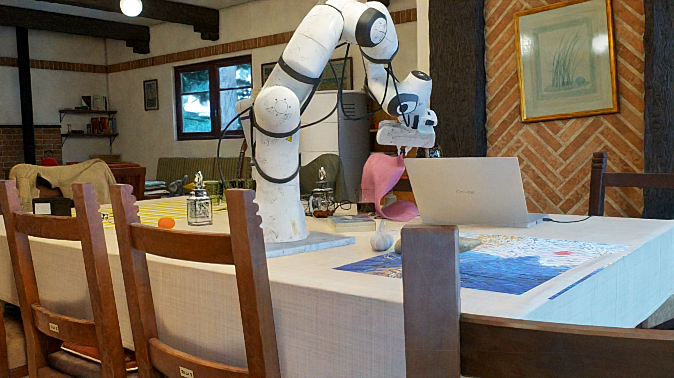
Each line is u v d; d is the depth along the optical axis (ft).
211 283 4.317
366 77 6.591
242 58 23.352
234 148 23.763
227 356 4.265
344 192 10.390
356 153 13.474
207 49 24.248
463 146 10.528
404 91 6.387
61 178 9.330
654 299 5.183
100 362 5.230
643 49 8.987
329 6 5.154
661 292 5.389
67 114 27.535
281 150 5.025
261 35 22.398
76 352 5.475
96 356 5.300
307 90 5.266
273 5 21.912
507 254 4.532
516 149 10.312
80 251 5.426
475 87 10.326
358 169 13.527
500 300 3.262
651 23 8.501
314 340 3.736
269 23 22.101
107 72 28.838
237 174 20.497
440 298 1.753
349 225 5.893
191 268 4.438
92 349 5.424
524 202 5.673
